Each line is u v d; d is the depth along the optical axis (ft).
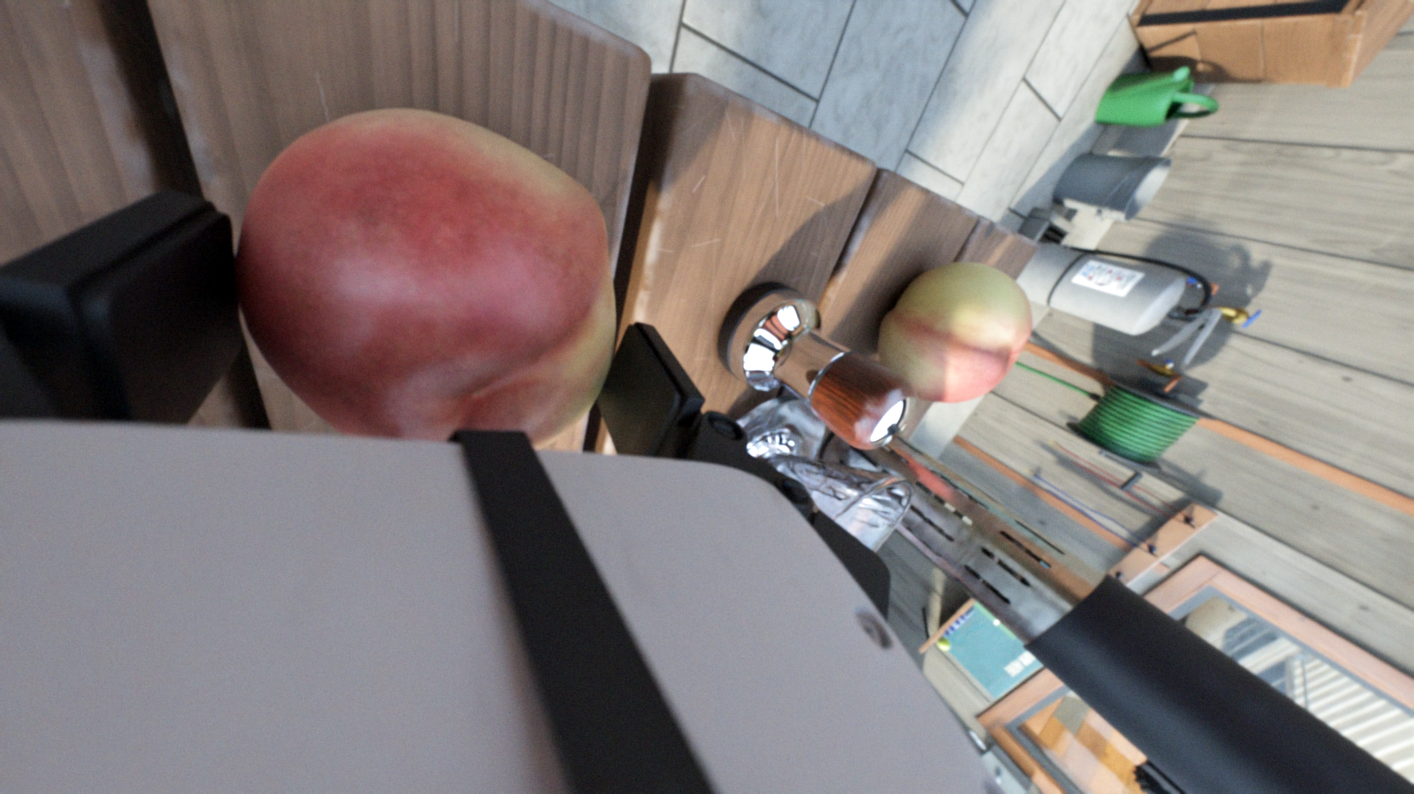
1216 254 5.240
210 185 0.319
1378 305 4.392
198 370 0.229
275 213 0.214
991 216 5.341
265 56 0.296
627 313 0.601
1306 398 4.780
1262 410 5.032
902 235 0.775
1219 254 5.221
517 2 0.346
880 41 3.178
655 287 0.568
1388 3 3.511
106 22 0.265
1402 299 4.285
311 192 0.211
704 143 0.490
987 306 0.717
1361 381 4.486
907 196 0.722
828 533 0.299
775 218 0.604
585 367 0.319
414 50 0.331
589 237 0.280
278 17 0.290
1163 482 5.723
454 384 0.258
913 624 8.798
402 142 0.224
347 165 0.215
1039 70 4.259
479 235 0.226
